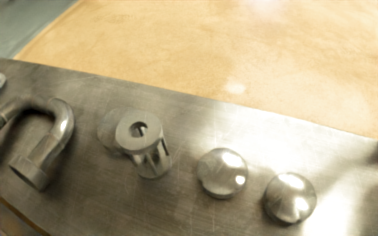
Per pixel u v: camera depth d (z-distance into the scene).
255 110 0.447
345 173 0.354
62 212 0.343
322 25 1.087
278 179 0.334
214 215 0.334
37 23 1.333
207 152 0.399
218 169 0.350
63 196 0.360
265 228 0.316
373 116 0.727
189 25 1.117
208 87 0.851
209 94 0.830
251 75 0.877
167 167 0.370
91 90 0.509
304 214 0.299
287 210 0.305
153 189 0.364
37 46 1.141
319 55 0.937
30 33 1.258
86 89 0.513
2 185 0.372
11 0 1.864
